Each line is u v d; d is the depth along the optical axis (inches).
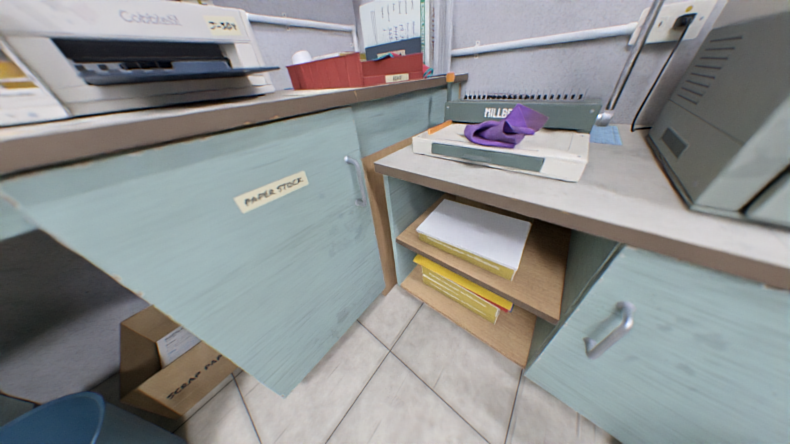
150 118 9.30
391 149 25.01
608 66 23.50
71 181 8.44
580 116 16.96
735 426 11.85
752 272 8.38
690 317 10.72
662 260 10.32
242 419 23.82
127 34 12.76
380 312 33.28
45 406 16.38
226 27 15.99
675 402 13.37
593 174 14.98
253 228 14.54
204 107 12.26
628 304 12.24
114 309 26.94
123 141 8.90
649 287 11.22
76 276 23.81
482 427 21.85
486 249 21.04
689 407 12.97
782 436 10.70
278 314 18.39
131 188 9.72
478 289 23.36
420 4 22.76
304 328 21.46
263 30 30.32
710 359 11.06
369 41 28.88
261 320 17.23
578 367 17.08
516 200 13.14
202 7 14.77
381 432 22.11
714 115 11.42
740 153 8.97
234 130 12.11
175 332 30.46
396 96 22.89
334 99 16.01
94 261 9.51
